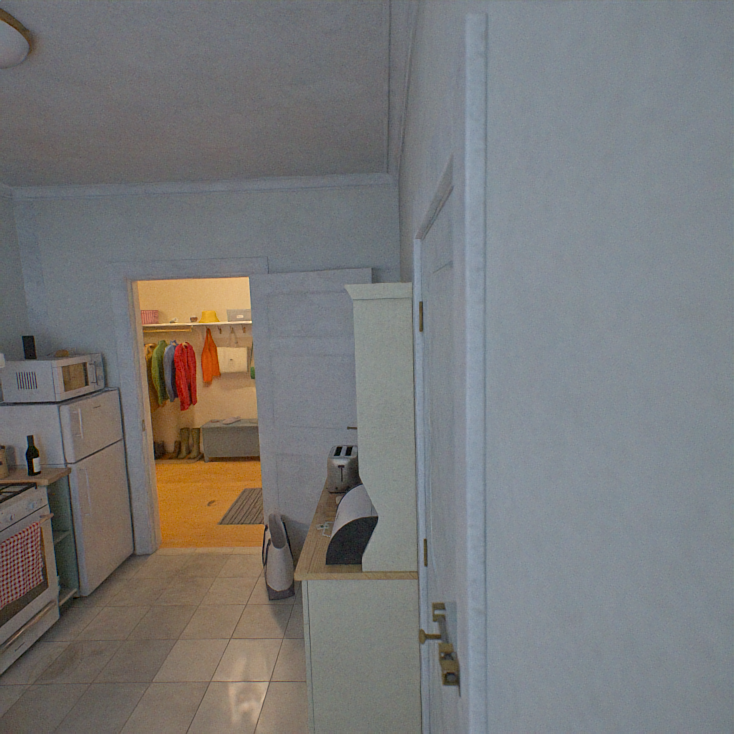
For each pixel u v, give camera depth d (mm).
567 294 285
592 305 252
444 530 1011
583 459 269
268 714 2178
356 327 1598
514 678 443
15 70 1731
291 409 3319
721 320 157
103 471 3246
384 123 2270
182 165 2859
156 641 2682
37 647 2685
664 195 187
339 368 3166
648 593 207
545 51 316
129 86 1860
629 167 212
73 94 1919
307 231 3280
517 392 400
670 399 186
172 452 5893
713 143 159
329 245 3286
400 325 1591
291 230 3284
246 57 1667
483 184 498
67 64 1693
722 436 158
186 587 3183
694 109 169
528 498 378
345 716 1792
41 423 2930
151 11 1409
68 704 2290
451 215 774
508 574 451
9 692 2383
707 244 163
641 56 202
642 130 201
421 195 1067
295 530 3436
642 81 201
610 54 228
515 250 395
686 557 179
